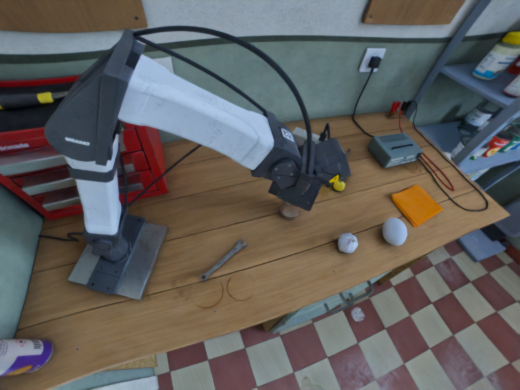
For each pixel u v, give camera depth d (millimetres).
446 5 674
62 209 563
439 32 760
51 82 507
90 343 426
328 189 708
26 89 488
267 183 705
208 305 495
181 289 510
